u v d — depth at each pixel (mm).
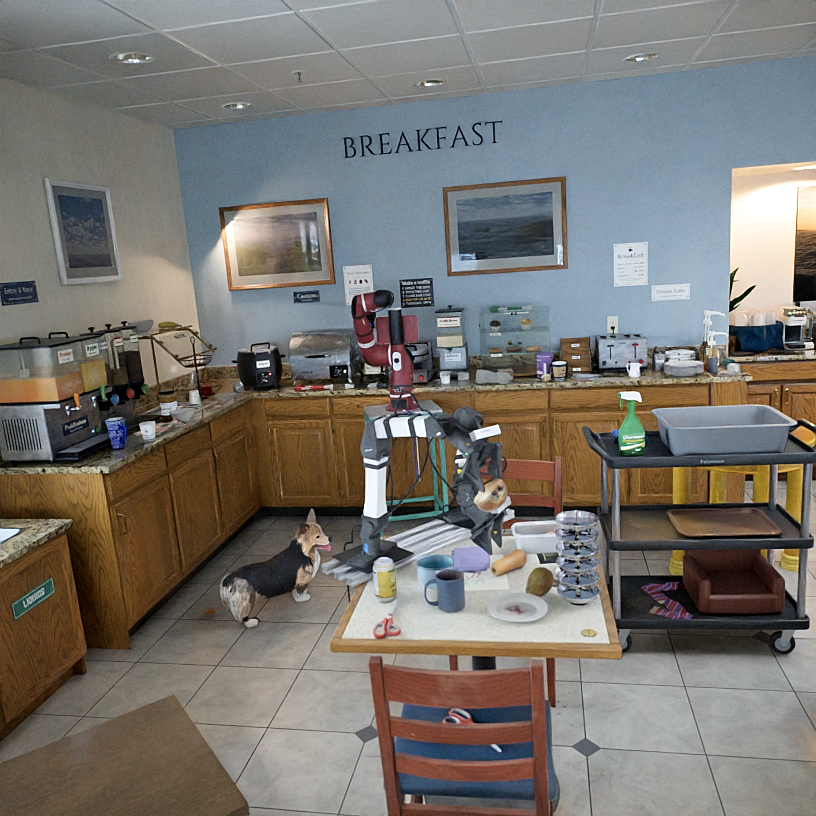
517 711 2015
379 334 4347
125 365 4070
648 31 3581
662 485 4475
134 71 3626
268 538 4726
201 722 2859
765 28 3693
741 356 4900
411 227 5034
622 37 3653
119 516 3356
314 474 4897
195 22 2975
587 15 3253
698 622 3006
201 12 2863
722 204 4636
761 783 2337
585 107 4661
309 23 3102
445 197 4918
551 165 4776
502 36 3483
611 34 3585
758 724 2615
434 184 4942
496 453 2060
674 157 4628
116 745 2060
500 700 1574
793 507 3693
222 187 5222
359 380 5049
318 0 2820
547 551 2394
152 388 4773
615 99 4618
